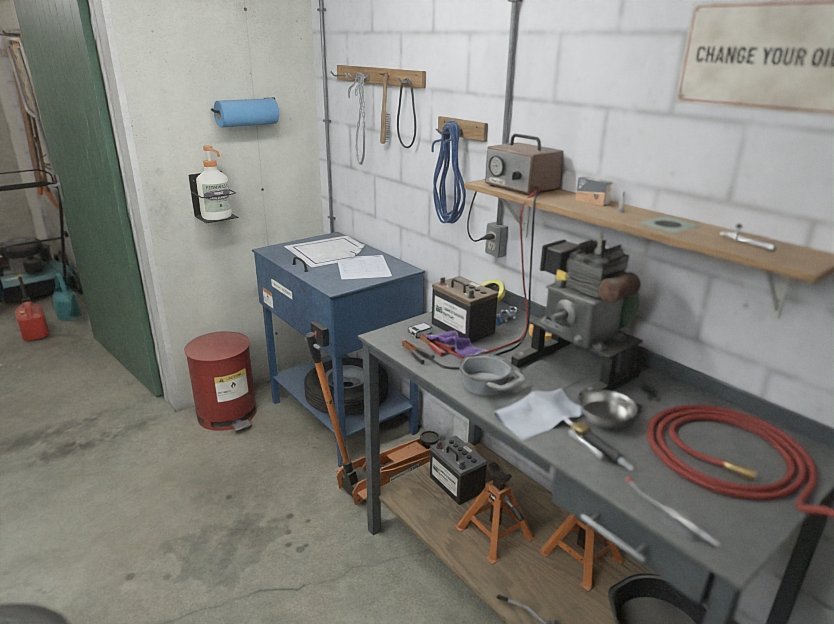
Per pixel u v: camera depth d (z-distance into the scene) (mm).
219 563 2232
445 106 2306
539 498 2302
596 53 1750
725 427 1570
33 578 2161
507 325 2116
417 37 2333
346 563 2239
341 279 2516
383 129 2556
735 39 1448
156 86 2555
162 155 2662
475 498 2298
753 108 1455
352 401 2770
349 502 2534
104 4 2342
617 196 1814
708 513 1283
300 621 2015
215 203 2735
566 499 1447
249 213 3014
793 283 1486
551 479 2365
